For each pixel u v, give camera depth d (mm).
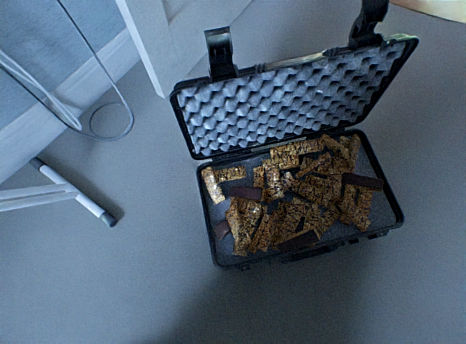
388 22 1167
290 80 596
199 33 1019
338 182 689
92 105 1049
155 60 894
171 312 787
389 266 821
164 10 825
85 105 1028
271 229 693
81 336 773
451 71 1068
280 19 1190
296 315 778
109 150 978
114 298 804
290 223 691
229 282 812
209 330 769
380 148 960
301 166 767
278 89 617
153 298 801
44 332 781
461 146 956
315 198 702
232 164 809
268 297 796
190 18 936
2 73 794
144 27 791
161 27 845
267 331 765
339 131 821
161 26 843
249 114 664
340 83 643
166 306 793
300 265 825
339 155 774
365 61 606
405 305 784
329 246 759
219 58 523
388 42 545
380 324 768
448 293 795
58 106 859
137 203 906
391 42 545
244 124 686
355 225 721
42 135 955
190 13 924
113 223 865
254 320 775
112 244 859
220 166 807
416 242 844
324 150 819
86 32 904
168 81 1005
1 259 853
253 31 1169
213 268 827
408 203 888
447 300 789
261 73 532
